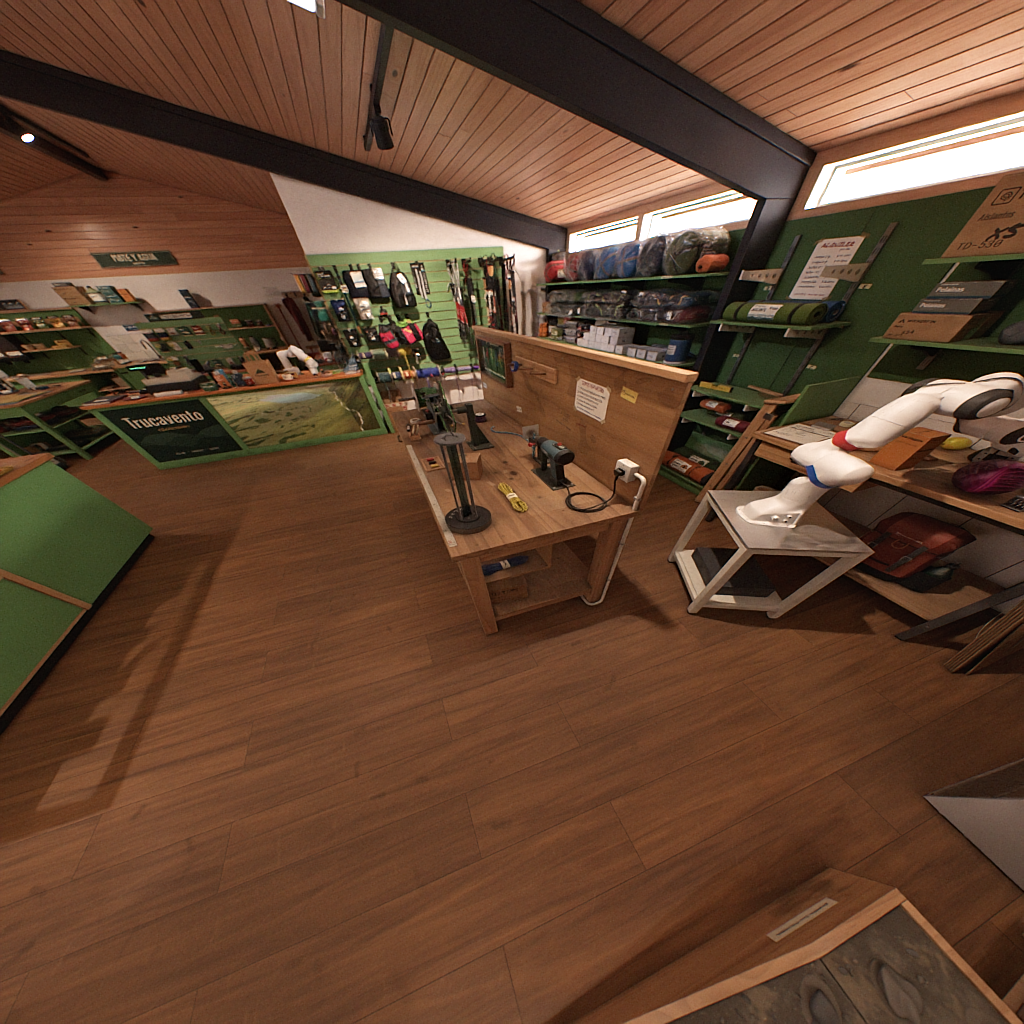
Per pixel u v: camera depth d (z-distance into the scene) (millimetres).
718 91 1292
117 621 1864
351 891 967
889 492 1770
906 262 1427
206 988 844
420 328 3565
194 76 1794
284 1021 799
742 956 759
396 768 1211
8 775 1266
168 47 1593
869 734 1212
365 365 3430
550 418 1528
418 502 2725
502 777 1170
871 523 1893
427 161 2335
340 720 1359
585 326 3181
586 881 957
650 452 991
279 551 2299
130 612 1914
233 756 1274
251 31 1400
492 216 3035
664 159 1824
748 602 1570
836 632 1553
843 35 1008
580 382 1192
